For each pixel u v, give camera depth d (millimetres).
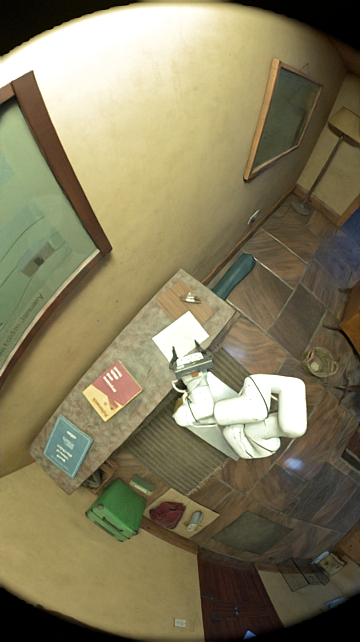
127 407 808
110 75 118
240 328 1723
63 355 634
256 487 1339
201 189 630
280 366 1639
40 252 304
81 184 285
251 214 1415
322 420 1491
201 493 1338
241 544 1112
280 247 1956
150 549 847
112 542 743
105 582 325
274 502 1276
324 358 1597
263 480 1357
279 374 1618
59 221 295
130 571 518
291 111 506
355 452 1348
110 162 294
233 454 893
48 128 132
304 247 1971
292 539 1074
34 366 512
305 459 1392
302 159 1409
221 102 312
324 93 463
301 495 1275
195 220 780
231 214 1065
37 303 377
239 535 1159
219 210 893
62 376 716
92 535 709
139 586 391
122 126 237
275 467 1390
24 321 368
